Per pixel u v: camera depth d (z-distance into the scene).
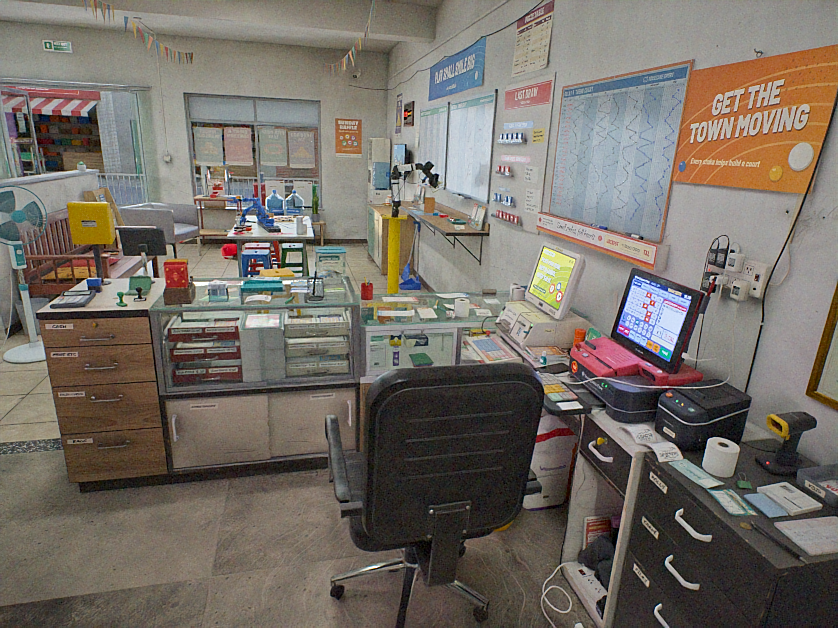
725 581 1.286
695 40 1.984
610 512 2.040
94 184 6.184
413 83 6.552
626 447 1.609
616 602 1.759
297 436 2.589
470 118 4.458
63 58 7.240
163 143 7.833
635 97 2.327
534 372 1.315
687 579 1.415
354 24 5.286
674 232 2.127
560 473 2.379
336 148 8.414
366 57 8.119
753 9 1.732
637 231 2.344
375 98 8.328
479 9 4.209
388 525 1.398
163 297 2.270
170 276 2.259
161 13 4.887
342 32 5.361
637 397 1.699
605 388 1.775
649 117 2.240
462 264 4.859
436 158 5.556
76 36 7.200
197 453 2.474
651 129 2.230
